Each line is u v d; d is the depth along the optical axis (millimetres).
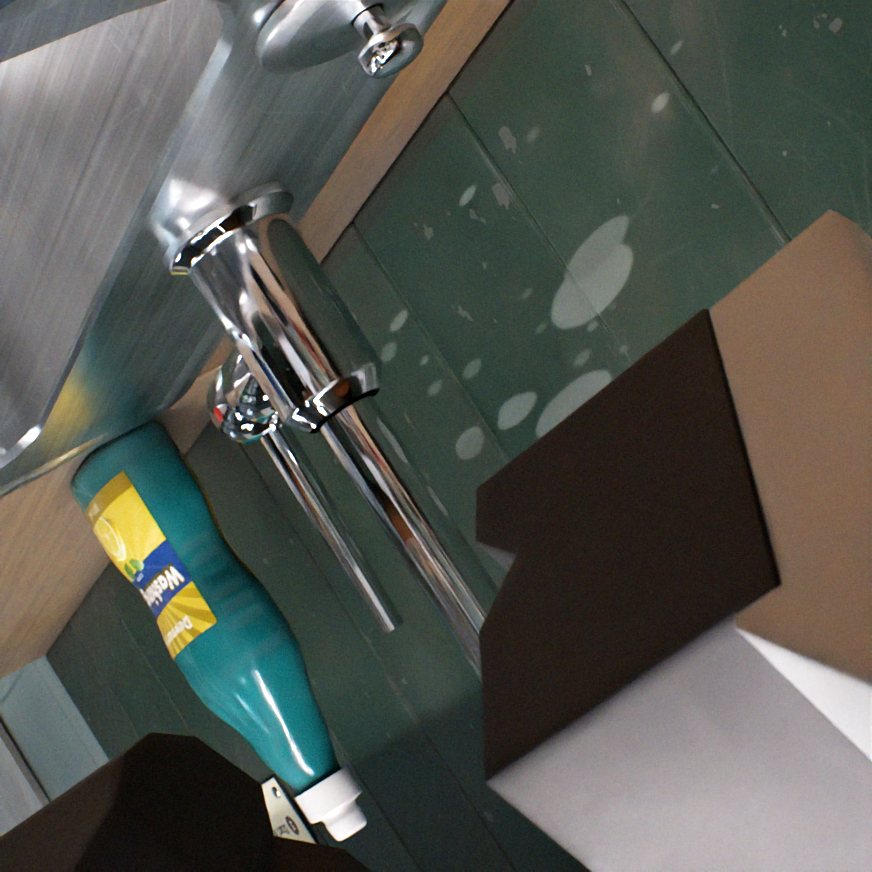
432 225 747
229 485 1018
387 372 826
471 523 825
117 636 1289
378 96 645
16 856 65
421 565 652
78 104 611
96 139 613
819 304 51
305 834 1159
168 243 660
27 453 816
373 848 1086
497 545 56
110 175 618
